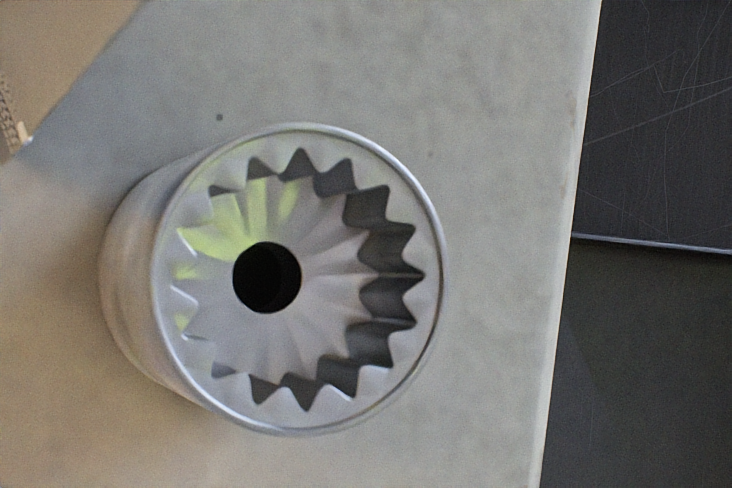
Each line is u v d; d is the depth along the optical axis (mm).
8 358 167
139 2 67
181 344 134
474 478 189
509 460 191
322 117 182
